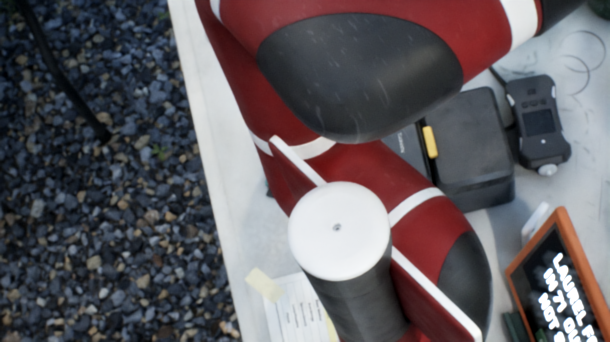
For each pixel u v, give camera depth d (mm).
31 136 2592
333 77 757
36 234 2485
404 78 762
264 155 1131
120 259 2423
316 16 768
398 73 759
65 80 2293
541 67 1594
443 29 771
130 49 2649
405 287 922
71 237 2460
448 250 1101
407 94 767
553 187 1516
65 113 2602
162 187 2466
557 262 1332
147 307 2363
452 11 774
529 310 1412
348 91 757
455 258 1101
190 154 2496
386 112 769
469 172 1436
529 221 1405
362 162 1145
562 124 1551
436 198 1136
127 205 2474
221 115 1657
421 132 1504
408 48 760
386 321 991
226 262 1560
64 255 2447
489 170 1432
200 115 1664
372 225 870
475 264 1108
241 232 1573
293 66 773
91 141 2556
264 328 1508
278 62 783
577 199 1502
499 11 785
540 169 1496
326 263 864
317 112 772
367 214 875
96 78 2623
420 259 1098
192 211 2439
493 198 1489
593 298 1269
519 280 1427
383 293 932
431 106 791
